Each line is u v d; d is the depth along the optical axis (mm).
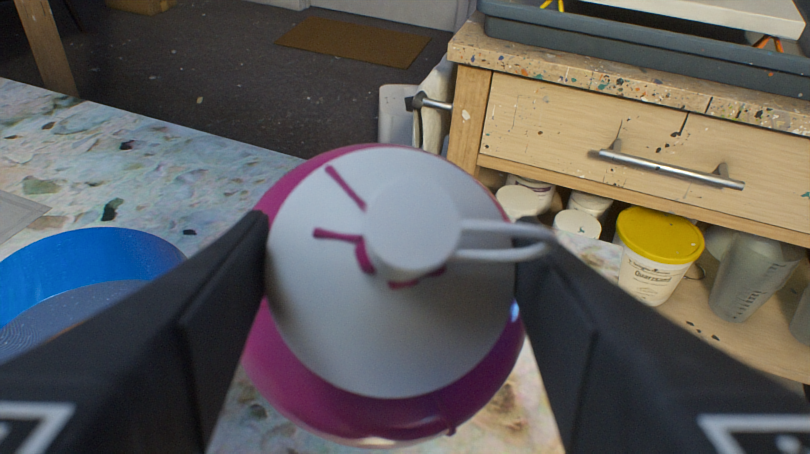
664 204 750
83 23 2861
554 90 709
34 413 56
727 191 705
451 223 83
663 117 680
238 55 2648
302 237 115
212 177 573
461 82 747
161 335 74
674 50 646
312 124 2193
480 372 146
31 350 67
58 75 1505
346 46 2762
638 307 83
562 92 706
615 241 907
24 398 58
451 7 2913
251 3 3197
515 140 770
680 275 873
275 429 365
